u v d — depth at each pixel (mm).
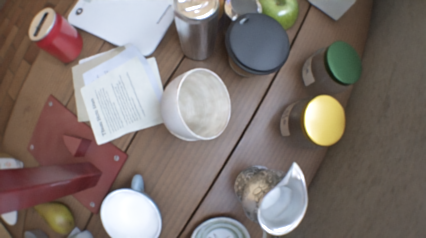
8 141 387
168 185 386
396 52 282
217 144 395
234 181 389
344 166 316
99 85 401
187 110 348
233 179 389
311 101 298
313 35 422
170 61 411
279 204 315
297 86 409
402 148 195
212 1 276
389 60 301
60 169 265
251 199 270
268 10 364
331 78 316
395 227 140
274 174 279
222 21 421
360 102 361
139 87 402
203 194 385
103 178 376
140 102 399
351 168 293
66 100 400
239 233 366
